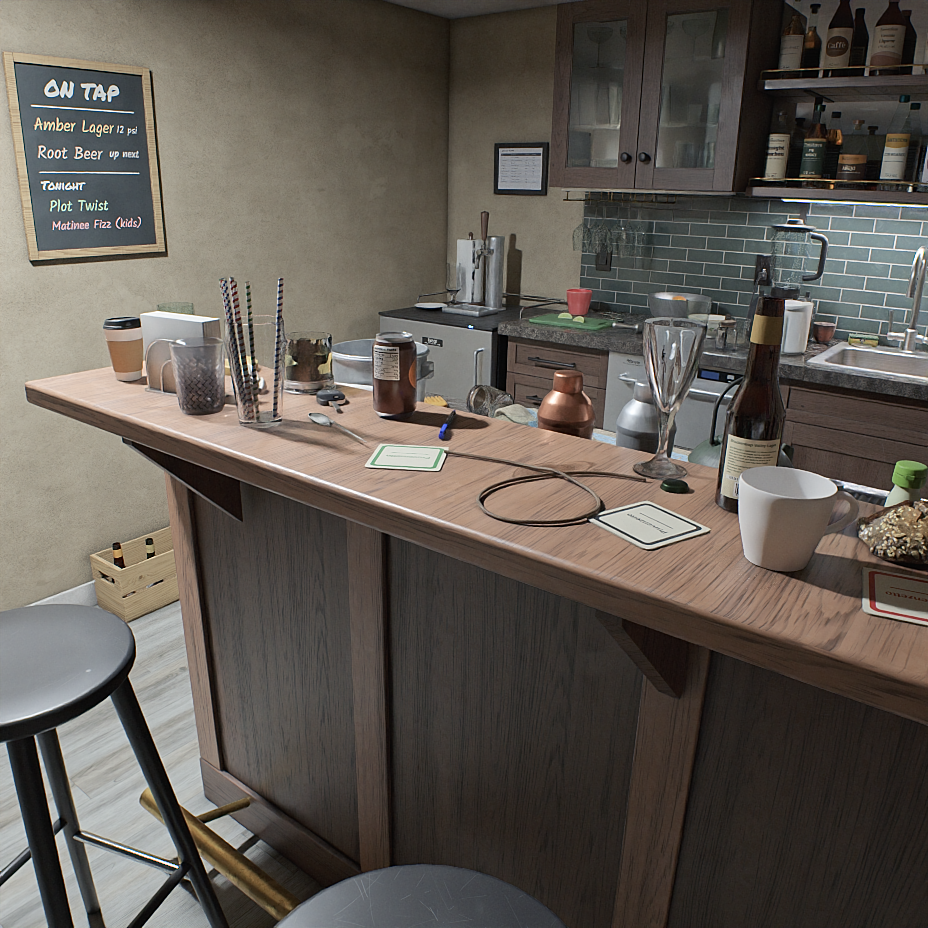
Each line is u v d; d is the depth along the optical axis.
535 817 1.201
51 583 2.589
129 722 1.187
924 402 2.227
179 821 1.285
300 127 2.988
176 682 2.311
